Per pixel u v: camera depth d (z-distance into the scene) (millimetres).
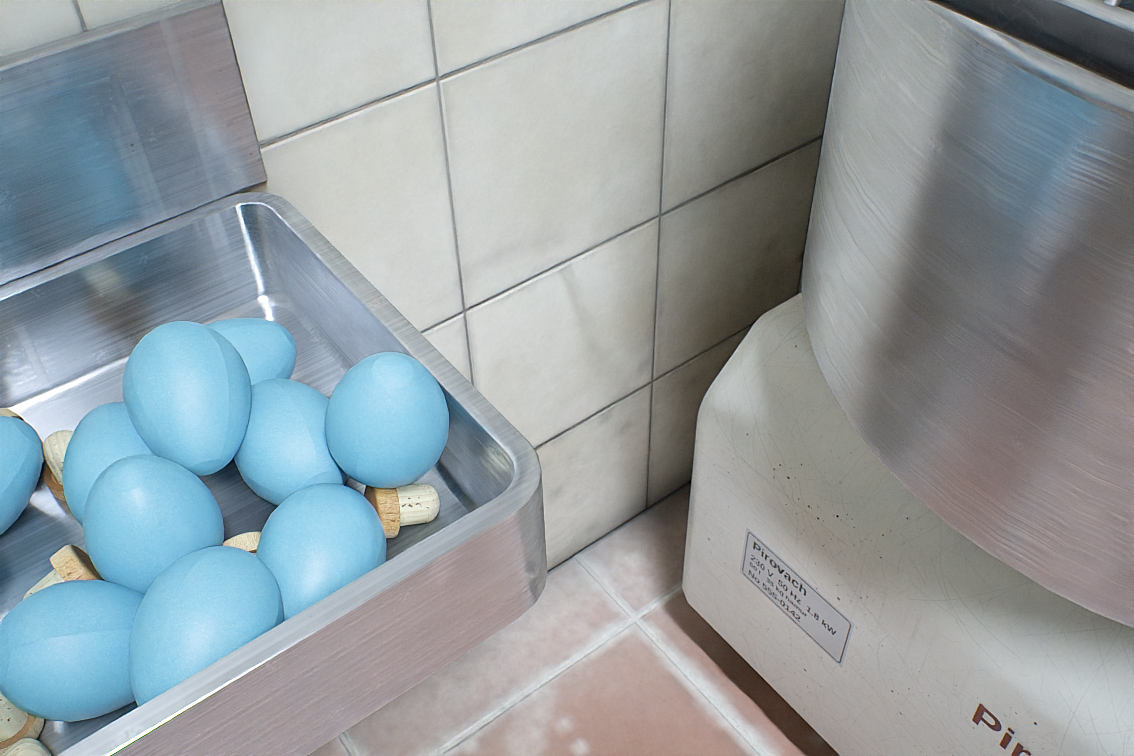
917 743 779
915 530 708
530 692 1053
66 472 529
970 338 484
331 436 509
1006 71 412
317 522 488
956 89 440
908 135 479
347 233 731
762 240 1047
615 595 1130
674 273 988
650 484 1181
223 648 433
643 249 940
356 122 686
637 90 826
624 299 964
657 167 891
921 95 462
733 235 1012
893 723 793
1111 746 621
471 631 504
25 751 444
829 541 756
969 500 531
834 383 609
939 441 530
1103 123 386
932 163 468
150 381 508
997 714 687
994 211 443
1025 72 404
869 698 805
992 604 671
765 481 790
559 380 972
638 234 924
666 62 829
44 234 588
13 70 531
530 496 476
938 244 480
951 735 739
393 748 1014
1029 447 484
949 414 516
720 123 909
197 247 639
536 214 833
